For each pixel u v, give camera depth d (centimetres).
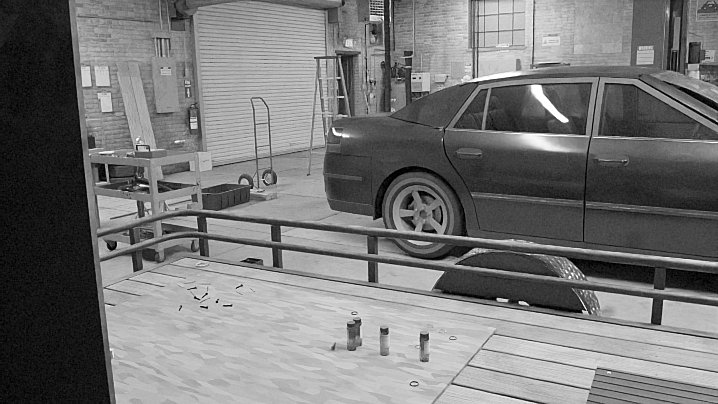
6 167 39.6
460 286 255.4
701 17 1128.1
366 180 477.2
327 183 508.2
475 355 199.3
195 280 281.8
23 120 38.6
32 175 39.3
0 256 41.2
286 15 1169.8
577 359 193.8
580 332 215.1
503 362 193.6
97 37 839.1
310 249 286.1
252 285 272.7
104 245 531.6
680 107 357.5
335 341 210.7
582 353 197.9
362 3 1274.0
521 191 404.4
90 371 41.5
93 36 833.7
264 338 214.8
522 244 239.3
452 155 429.8
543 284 237.5
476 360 195.7
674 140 354.4
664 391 170.2
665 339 205.9
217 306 247.5
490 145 415.0
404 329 219.3
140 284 281.8
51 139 38.4
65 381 42.2
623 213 370.0
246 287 270.2
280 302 250.3
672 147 353.4
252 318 233.7
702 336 207.4
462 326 220.4
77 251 39.7
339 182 496.9
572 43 1271.9
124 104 873.7
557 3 1273.6
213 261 317.2
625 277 406.8
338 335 215.7
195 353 203.8
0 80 38.3
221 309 244.0
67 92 37.4
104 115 860.1
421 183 450.7
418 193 460.4
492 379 182.8
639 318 336.7
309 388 178.3
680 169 348.4
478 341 207.2
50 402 42.9
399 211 471.1
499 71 1342.2
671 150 352.7
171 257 488.1
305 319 231.4
